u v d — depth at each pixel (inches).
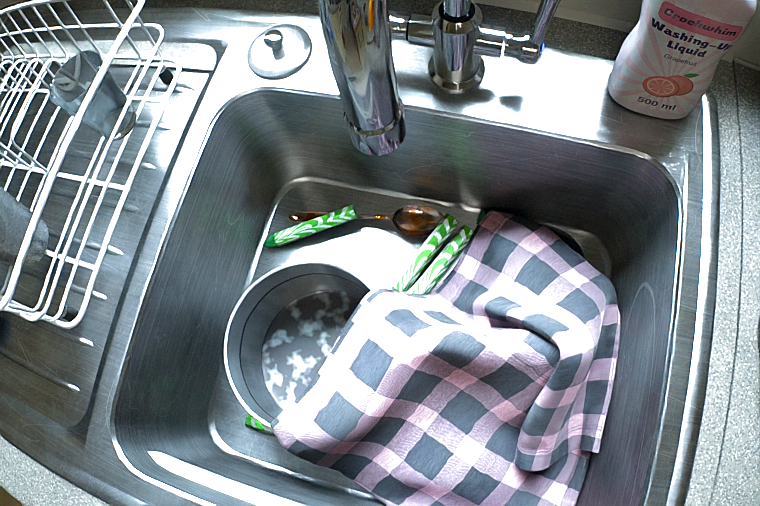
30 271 18.26
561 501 19.62
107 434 15.86
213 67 20.16
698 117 17.37
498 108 18.16
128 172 19.22
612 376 19.19
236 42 20.34
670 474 13.87
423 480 19.31
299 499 18.37
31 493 15.40
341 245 24.39
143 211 18.59
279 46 19.42
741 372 14.60
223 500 15.72
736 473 13.62
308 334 23.18
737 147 16.96
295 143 22.94
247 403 19.06
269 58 19.48
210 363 22.22
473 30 15.78
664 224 17.63
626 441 16.33
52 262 17.25
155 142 19.51
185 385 20.48
